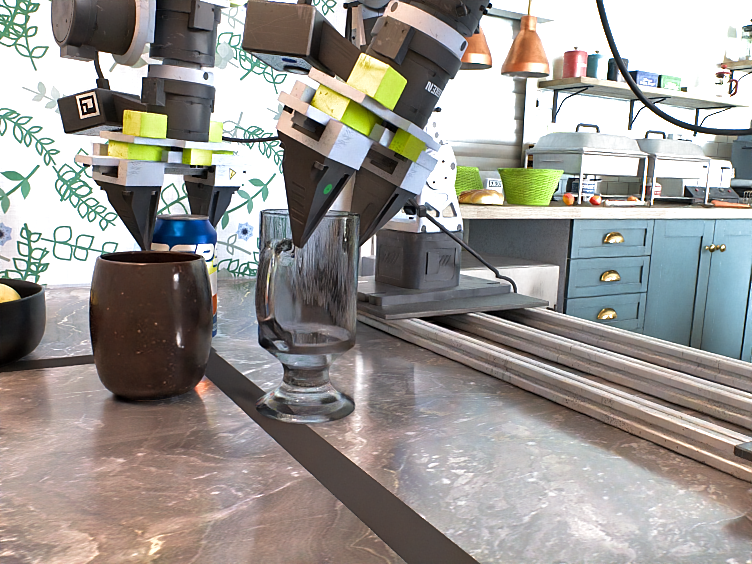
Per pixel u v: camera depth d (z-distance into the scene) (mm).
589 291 2523
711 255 2874
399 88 408
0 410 466
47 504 342
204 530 323
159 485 366
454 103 2732
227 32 985
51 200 903
